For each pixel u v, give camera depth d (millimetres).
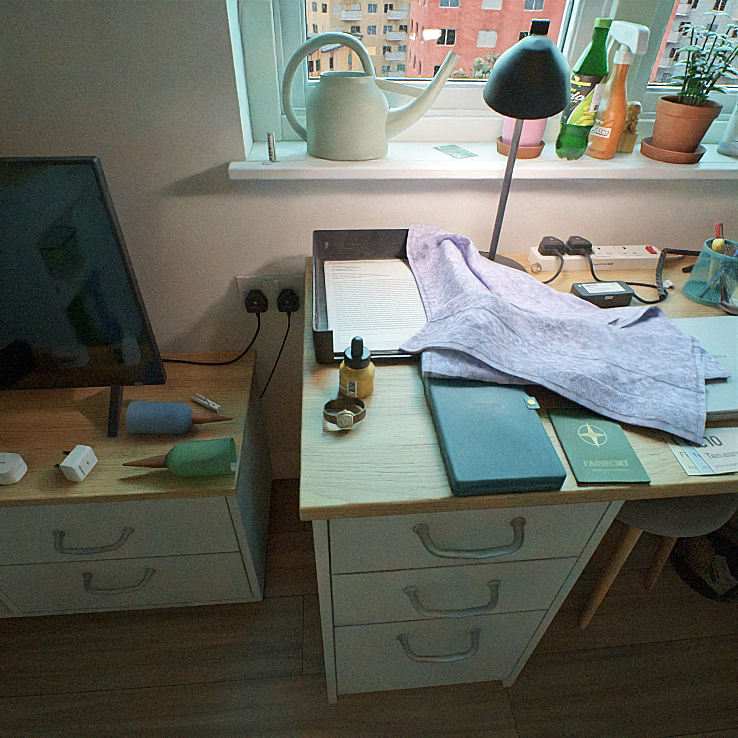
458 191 975
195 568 1021
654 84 1058
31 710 998
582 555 703
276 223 985
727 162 983
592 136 957
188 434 938
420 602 753
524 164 926
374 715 1010
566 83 651
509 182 868
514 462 561
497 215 907
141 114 839
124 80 804
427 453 603
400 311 833
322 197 960
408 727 995
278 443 1400
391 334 780
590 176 932
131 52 781
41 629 1122
